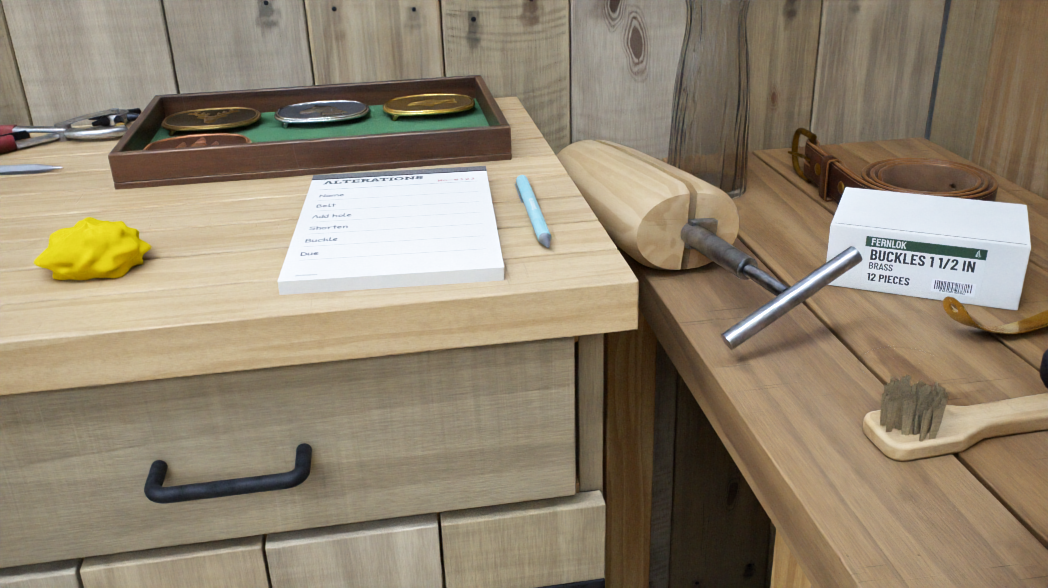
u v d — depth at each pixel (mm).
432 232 658
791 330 703
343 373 604
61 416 585
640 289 820
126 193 781
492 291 590
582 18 1044
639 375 1127
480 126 823
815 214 915
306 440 620
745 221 904
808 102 1128
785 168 1044
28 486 601
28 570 634
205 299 592
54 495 607
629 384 1130
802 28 1089
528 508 677
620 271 612
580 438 678
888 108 1146
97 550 629
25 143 903
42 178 823
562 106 1081
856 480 539
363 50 1020
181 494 579
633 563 1246
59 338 553
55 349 555
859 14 1092
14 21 954
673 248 782
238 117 927
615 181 815
